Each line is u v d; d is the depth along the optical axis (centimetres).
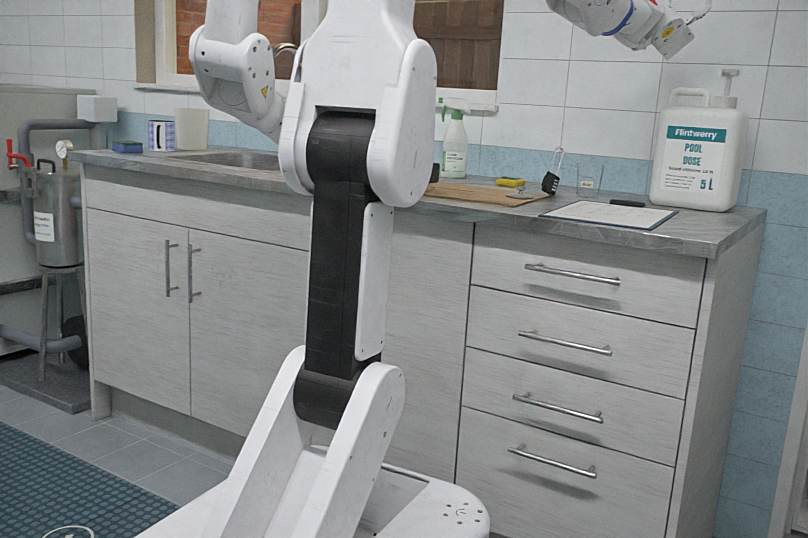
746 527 205.3
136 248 232.5
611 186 209.2
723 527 208.7
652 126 200.7
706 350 148.3
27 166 263.6
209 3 131.6
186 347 227.9
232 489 124.9
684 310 147.1
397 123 117.0
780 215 187.9
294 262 199.0
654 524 157.9
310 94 125.6
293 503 133.9
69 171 272.2
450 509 144.4
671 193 181.0
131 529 198.3
